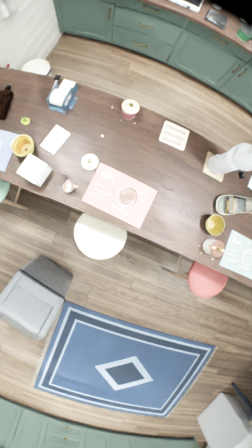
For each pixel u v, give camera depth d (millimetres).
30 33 1311
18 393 2272
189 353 2211
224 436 1716
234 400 2149
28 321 1269
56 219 2026
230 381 2296
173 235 1127
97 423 2344
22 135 966
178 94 1879
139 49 1668
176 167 1084
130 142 1068
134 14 1183
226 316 2166
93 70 1843
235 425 1708
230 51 1156
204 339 2196
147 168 1085
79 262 2075
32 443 1722
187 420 2374
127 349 2189
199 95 1876
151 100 1891
